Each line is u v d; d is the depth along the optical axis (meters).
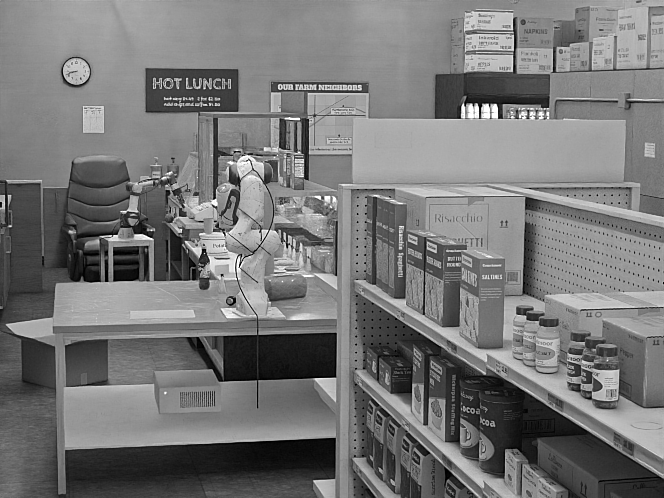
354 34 13.916
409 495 3.457
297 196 7.262
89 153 13.459
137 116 13.521
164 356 8.904
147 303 6.288
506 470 2.718
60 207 11.658
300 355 7.372
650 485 2.470
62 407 5.718
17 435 6.817
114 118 13.472
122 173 11.513
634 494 2.359
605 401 2.236
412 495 3.396
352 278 3.941
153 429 6.097
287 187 7.509
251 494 5.856
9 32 13.141
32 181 11.548
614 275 3.124
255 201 5.878
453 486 3.080
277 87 13.791
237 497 5.810
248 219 5.878
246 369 7.313
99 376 8.090
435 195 3.580
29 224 11.598
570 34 13.963
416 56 14.093
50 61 13.263
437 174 3.982
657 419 2.173
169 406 6.403
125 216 9.855
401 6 13.991
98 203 11.422
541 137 4.041
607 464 2.551
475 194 3.624
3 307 10.201
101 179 11.448
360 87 13.986
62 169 13.419
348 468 4.011
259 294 5.897
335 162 14.039
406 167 3.958
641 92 9.204
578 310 2.521
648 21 9.221
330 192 7.296
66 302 6.295
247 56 13.695
